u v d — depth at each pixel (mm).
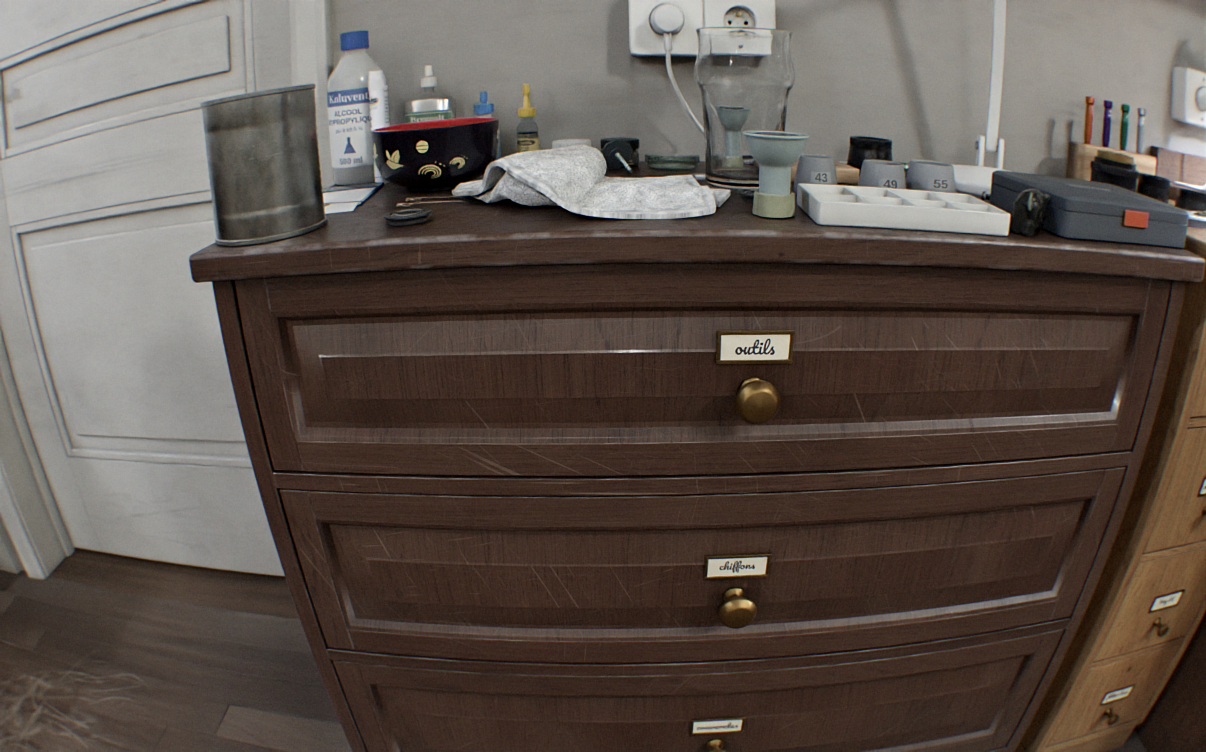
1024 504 584
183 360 1090
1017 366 531
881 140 765
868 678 669
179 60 892
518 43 794
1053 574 627
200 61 895
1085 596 632
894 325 526
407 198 627
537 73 809
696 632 645
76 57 882
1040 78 777
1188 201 663
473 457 570
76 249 1010
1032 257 478
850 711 692
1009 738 734
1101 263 476
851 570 612
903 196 560
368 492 589
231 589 1220
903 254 482
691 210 515
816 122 823
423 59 802
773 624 645
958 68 783
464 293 517
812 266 503
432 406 557
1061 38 752
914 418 558
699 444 561
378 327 536
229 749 867
